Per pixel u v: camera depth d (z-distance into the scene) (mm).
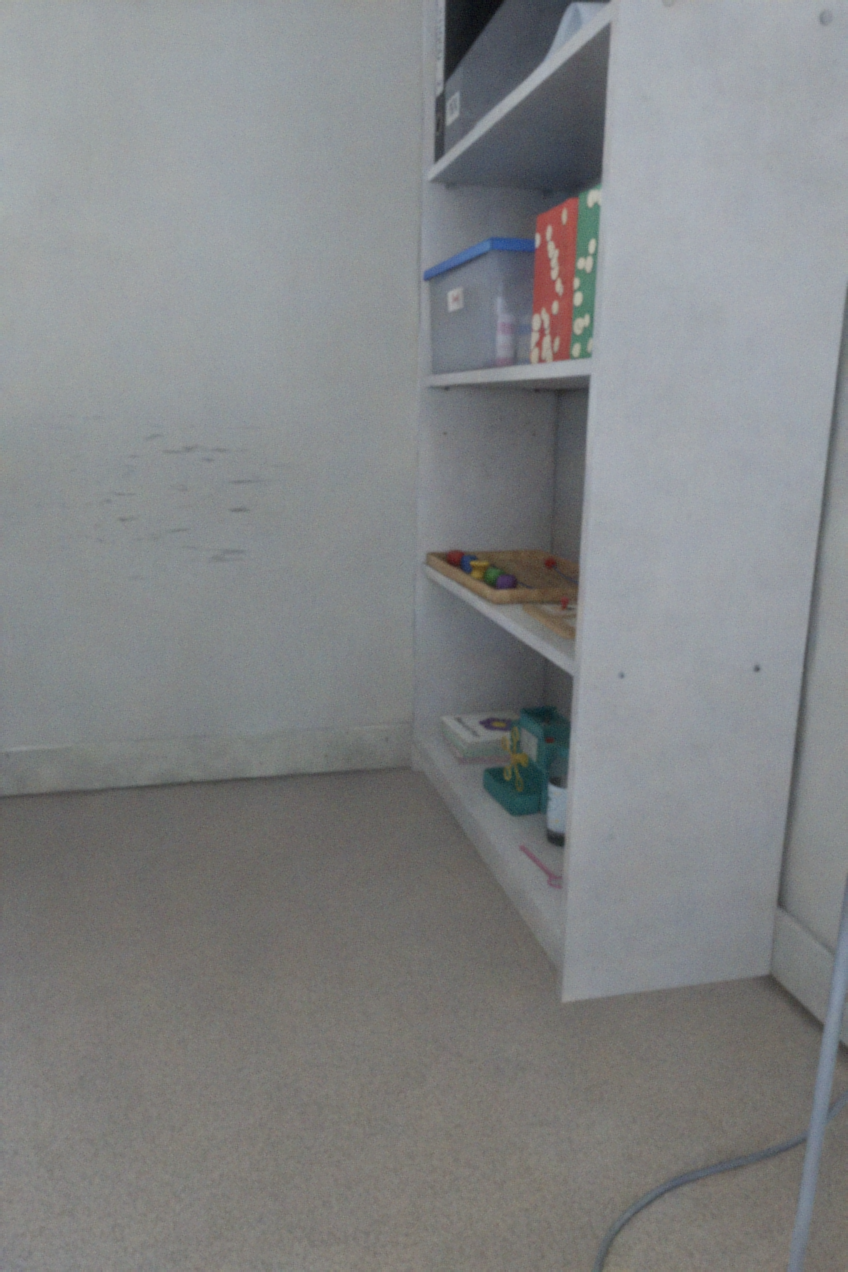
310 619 1838
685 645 1108
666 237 995
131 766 1808
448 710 1907
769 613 1124
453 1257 825
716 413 1052
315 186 1668
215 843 1590
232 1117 982
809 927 1186
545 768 1512
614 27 945
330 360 1739
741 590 1109
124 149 1587
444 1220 862
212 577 1777
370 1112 991
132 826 1649
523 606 1397
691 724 1134
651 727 1122
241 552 1779
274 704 1860
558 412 1816
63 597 1724
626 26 938
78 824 1654
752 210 1010
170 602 1770
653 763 1134
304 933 1324
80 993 1183
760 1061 1080
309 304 1709
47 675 1748
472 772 1706
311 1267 814
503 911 1390
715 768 1156
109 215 1604
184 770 1834
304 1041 1100
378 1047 1091
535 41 1493
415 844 1598
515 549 1864
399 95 1667
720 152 988
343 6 1616
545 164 1540
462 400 1774
